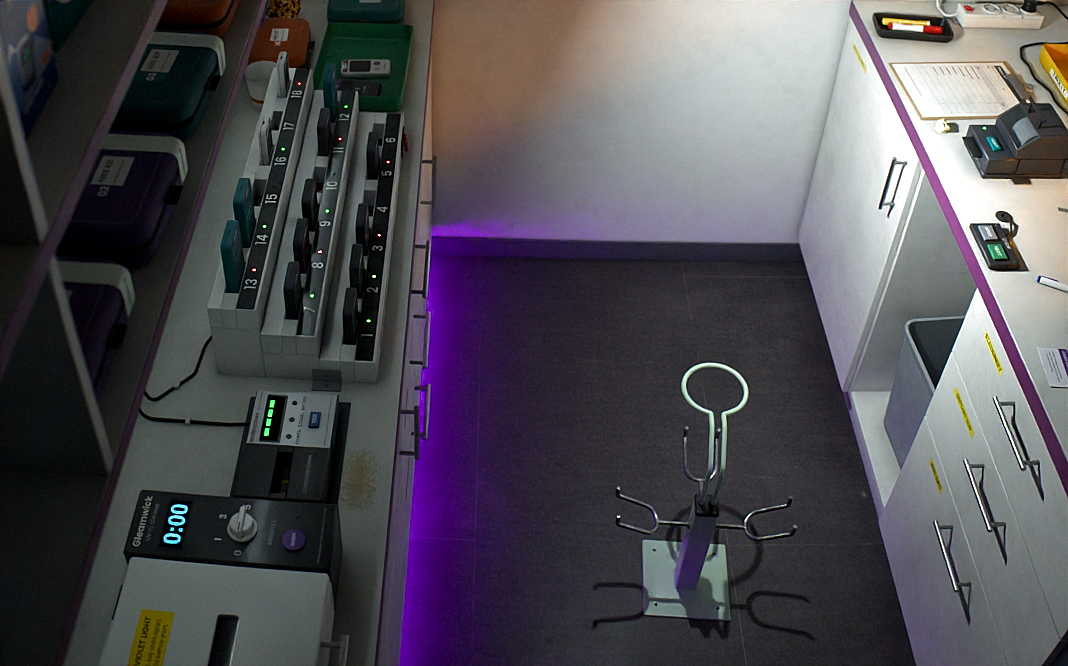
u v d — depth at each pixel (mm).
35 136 980
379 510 1653
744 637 2312
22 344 931
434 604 2429
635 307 3183
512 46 2978
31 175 842
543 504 2644
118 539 1615
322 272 1939
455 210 3303
